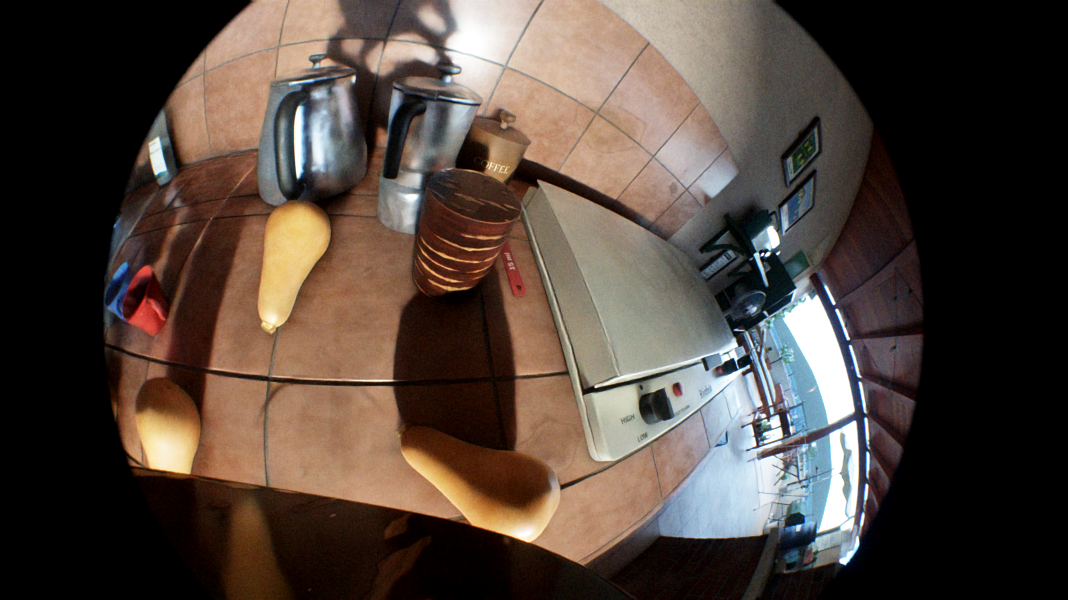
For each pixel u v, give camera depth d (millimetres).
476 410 188
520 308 265
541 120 340
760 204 556
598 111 326
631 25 155
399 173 184
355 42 130
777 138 277
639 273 310
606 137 379
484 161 299
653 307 279
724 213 614
